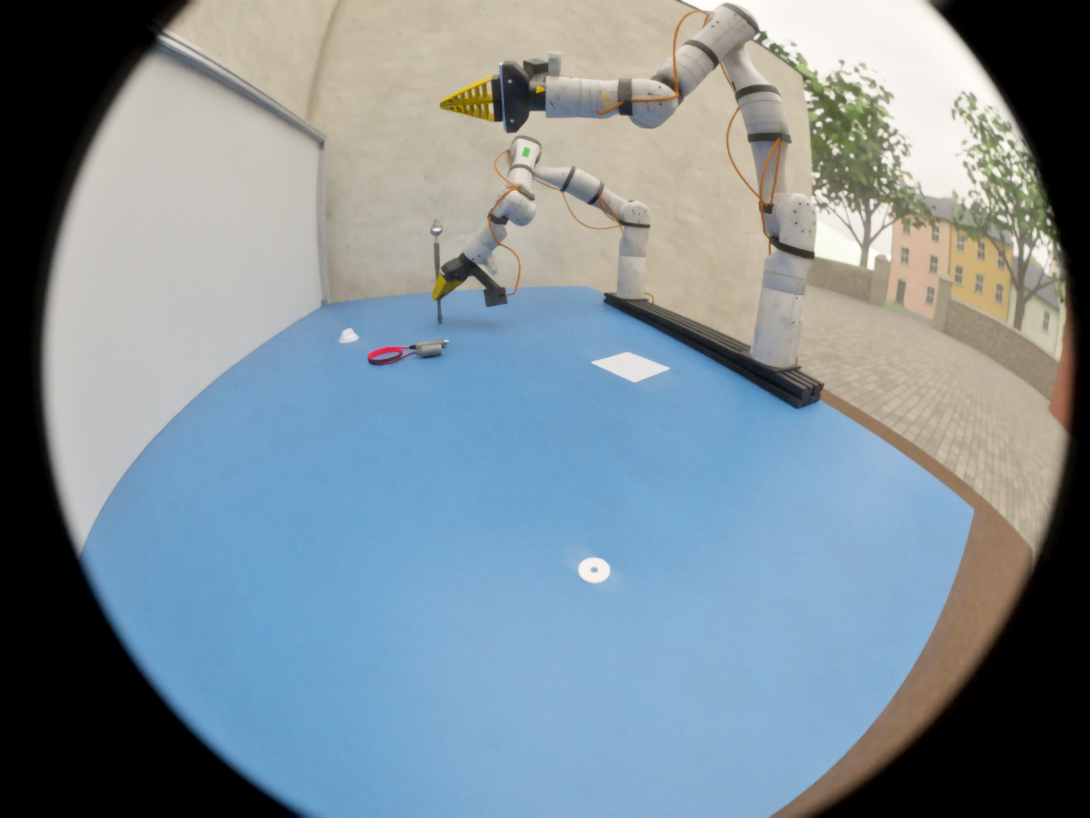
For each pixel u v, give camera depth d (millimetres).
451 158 1340
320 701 88
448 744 91
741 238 1958
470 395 520
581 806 52
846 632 126
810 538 234
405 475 333
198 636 68
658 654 160
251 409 414
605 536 271
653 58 1343
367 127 1141
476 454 380
